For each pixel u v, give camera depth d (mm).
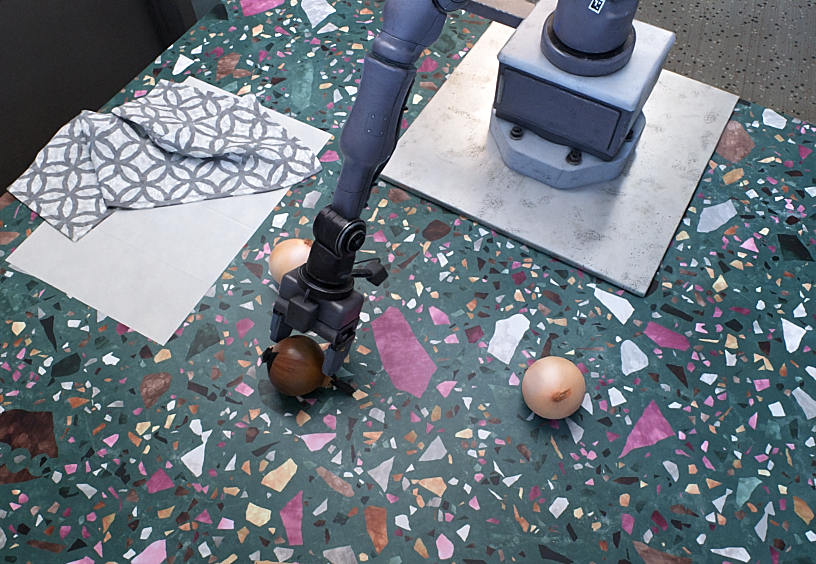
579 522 830
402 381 927
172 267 1025
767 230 1048
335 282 818
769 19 2451
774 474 857
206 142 1108
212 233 1056
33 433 895
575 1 911
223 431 894
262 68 1243
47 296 1002
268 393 920
